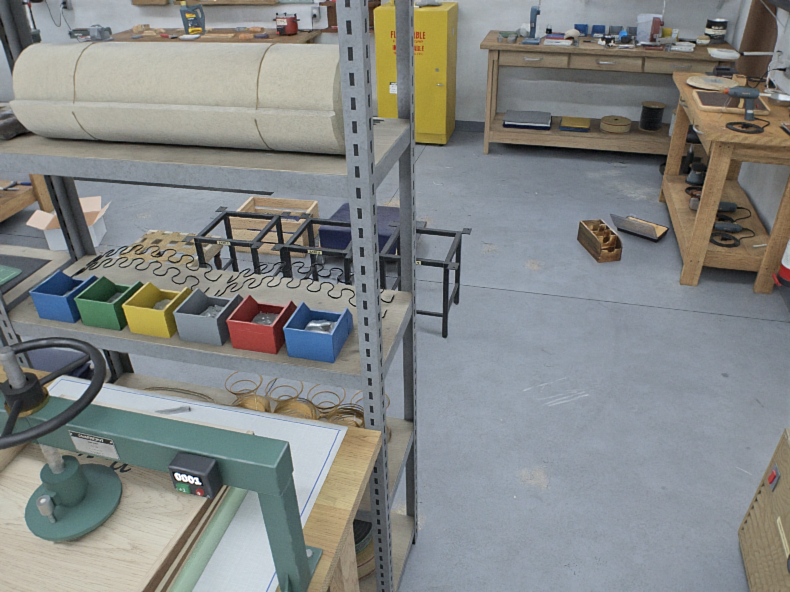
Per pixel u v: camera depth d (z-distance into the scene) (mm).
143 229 4083
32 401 884
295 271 3569
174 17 5786
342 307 1484
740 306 3177
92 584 930
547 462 2317
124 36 5529
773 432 2411
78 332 1420
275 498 840
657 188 4509
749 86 3583
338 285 1570
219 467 825
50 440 899
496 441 2416
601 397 2616
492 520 2103
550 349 2905
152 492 1083
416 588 1894
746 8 4437
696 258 3265
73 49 1145
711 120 3021
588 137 4879
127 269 1662
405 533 1951
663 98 5122
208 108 1067
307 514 1112
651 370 2758
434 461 2335
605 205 4265
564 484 2227
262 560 1033
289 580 946
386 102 5217
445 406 2591
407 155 1349
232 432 850
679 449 2353
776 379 2682
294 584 951
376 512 1495
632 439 2405
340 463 1216
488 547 2013
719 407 2543
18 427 903
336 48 1040
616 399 2603
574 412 2543
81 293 1418
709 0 4653
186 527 967
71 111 1132
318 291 1442
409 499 1967
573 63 4611
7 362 852
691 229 3472
